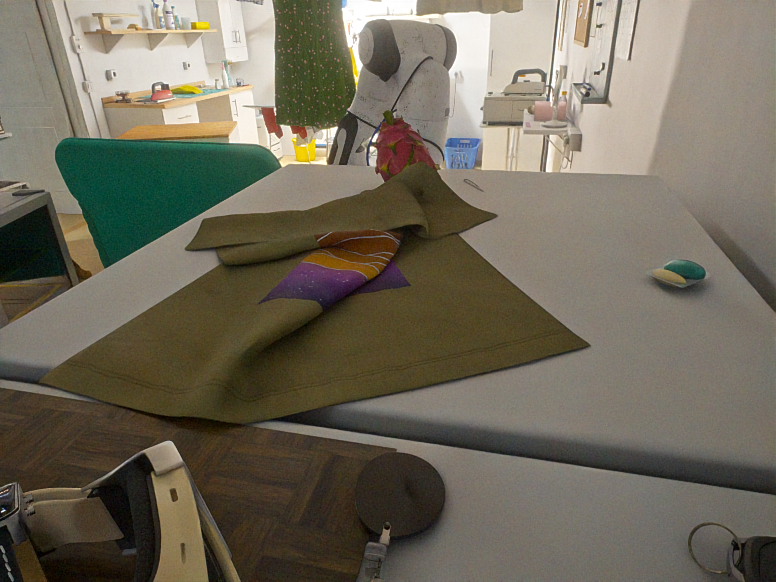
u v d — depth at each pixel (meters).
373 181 0.771
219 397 0.301
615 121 1.423
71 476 0.265
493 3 2.544
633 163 1.157
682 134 0.825
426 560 0.220
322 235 0.497
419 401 0.314
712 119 0.701
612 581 0.210
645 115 1.083
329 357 0.355
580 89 1.786
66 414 0.308
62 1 3.952
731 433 0.284
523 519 0.238
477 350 0.358
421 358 0.351
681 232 0.555
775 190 0.514
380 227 0.545
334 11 2.857
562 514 0.239
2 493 0.179
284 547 0.225
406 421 0.307
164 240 0.571
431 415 0.304
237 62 6.251
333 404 0.311
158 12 4.767
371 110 1.197
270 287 0.448
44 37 3.970
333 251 0.502
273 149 6.167
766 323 0.385
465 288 0.444
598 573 0.213
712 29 0.730
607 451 0.283
